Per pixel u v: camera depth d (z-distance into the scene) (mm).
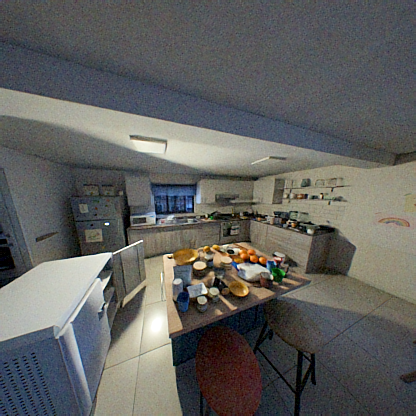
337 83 511
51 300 637
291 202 2589
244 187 3076
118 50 394
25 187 1360
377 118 746
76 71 434
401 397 746
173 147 1209
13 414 493
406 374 809
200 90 546
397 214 1443
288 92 556
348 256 1844
